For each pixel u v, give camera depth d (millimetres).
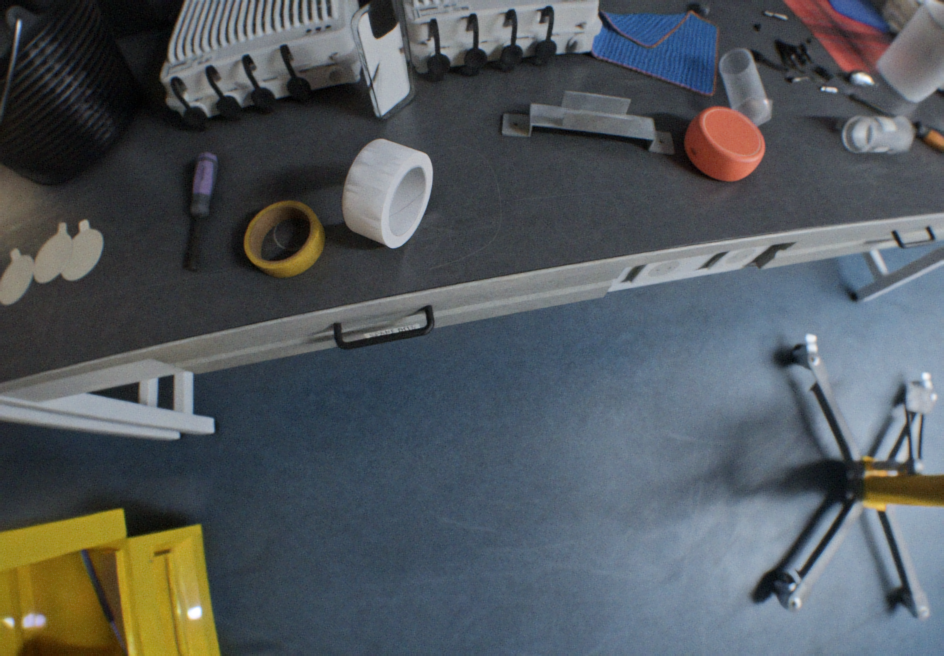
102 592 679
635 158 493
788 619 1027
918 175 511
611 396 1251
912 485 889
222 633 1016
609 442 1207
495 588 1079
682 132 510
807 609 1033
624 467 1184
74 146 446
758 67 568
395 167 354
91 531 666
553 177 480
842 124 535
